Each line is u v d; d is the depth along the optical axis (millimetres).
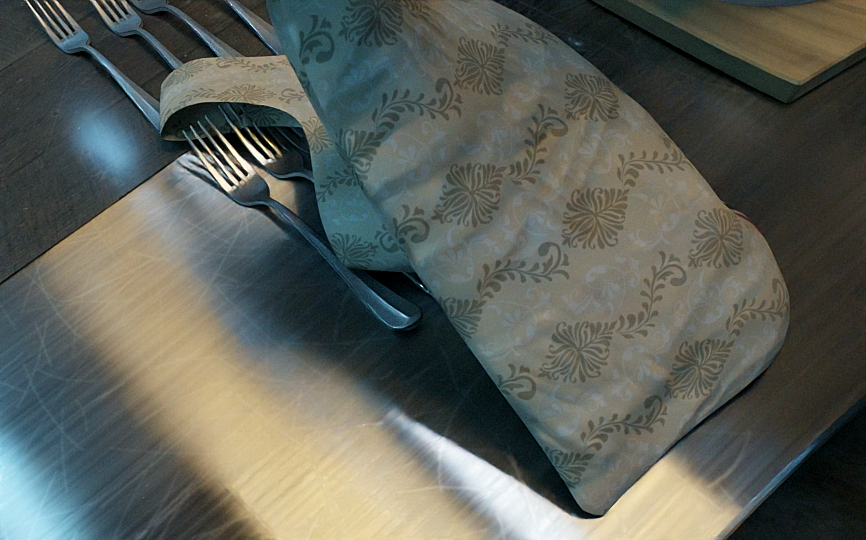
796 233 429
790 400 381
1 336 491
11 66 637
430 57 340
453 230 344
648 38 527
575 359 352
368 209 449
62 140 577
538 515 373
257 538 392
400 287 457
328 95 333
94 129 578
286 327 456
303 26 328
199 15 628
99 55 603
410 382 423
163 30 626
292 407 427
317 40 328
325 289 466
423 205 342
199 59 556
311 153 477
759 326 369
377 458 403
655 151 363
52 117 593
